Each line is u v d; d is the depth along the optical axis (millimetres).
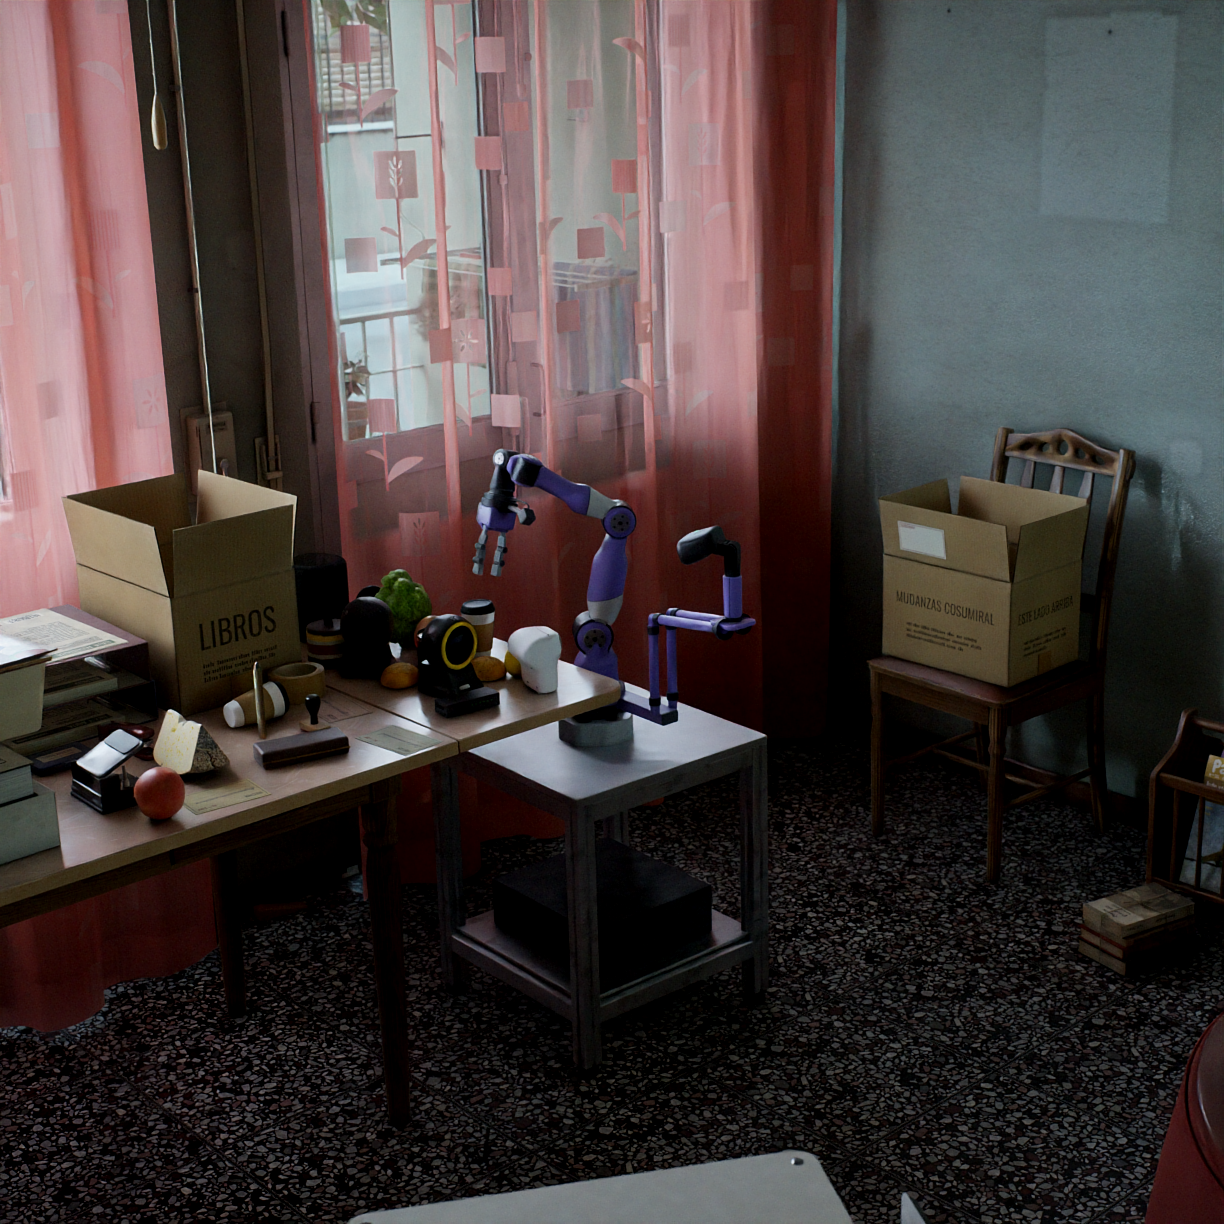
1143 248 4383
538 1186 3359
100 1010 4000
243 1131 3551
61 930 3837
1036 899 4365
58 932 3835
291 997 4030
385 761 3238
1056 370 4629
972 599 4355
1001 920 4271
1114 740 4732
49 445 3724
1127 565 4596
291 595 3575
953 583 4386
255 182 4015
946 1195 3299
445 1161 3440
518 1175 3392
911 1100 3586
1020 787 4968
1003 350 4732
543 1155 3449
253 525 3468
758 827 3846
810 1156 1878
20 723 2987
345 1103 3632
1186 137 4245
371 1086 3687
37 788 2933
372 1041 3848
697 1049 3783
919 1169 3375
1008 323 4704
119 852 2920
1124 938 3999
